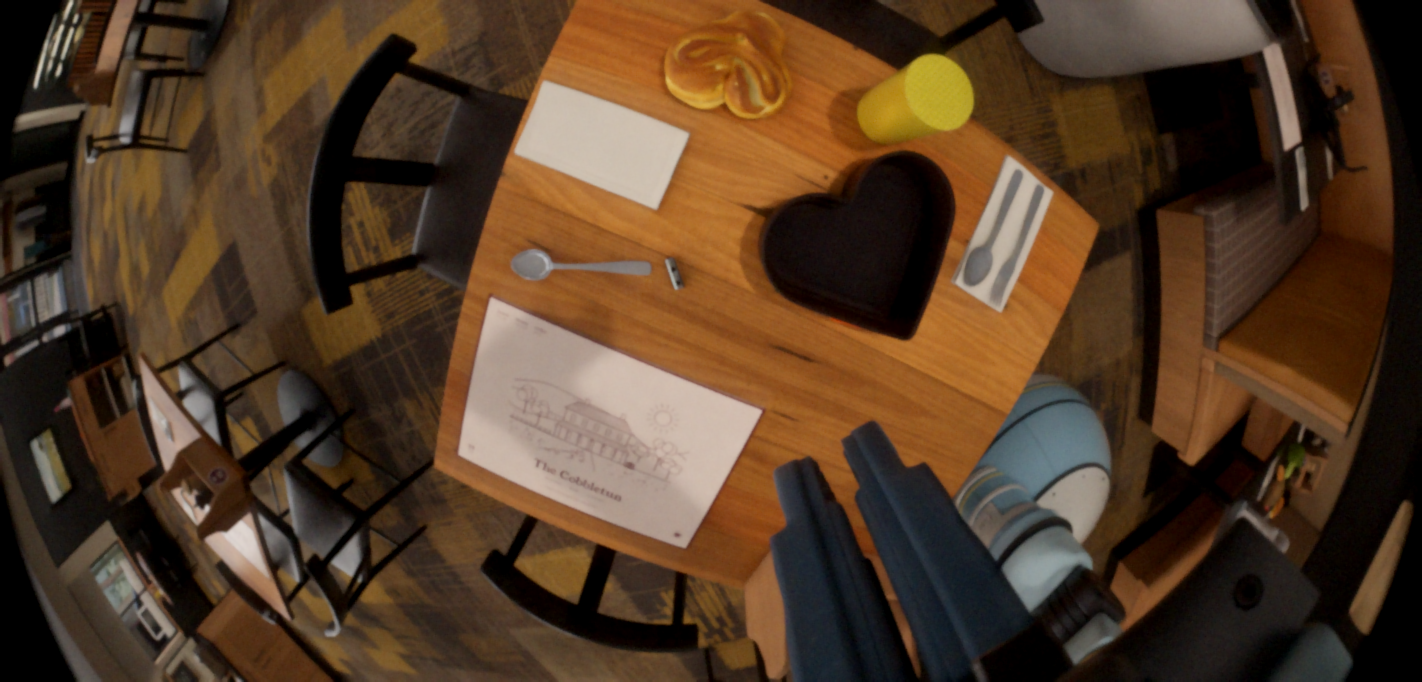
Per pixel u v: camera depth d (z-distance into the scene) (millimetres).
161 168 1092
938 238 498
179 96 980
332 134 504
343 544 971
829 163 523
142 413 736
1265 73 358
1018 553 565
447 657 1978
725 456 636
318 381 1438
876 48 711
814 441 630
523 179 530
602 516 672
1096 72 876
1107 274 1280
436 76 625
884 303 571
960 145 509
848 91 496
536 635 1822
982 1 1031
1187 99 1020
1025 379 603
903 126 407
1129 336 1349
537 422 625
